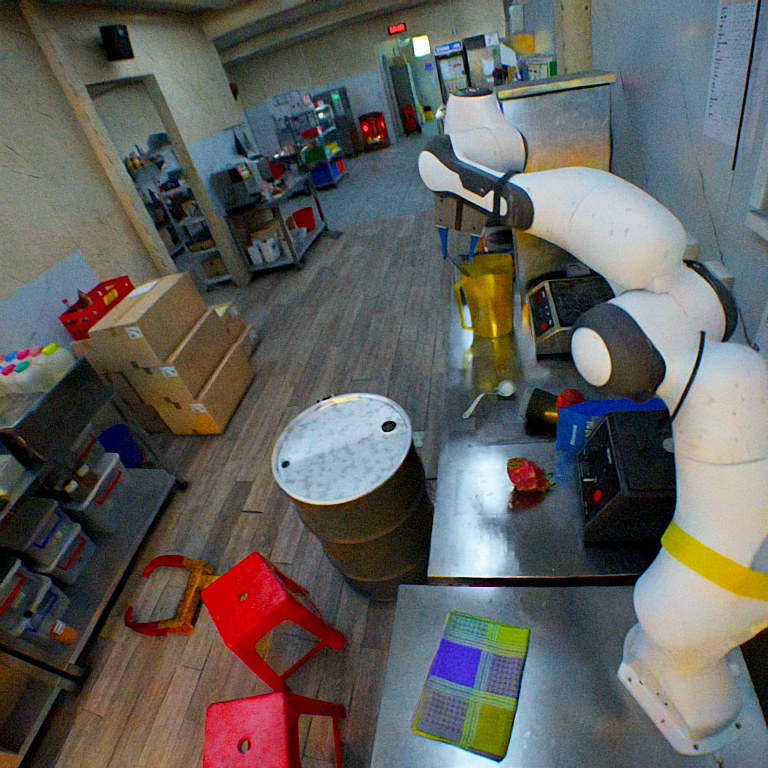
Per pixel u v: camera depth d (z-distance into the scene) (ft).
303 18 19.498
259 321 12.747
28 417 5.071
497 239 8.385
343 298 12.449
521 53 10.015
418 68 38.799
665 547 1.441
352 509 4.047
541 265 4.905
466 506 3.300
